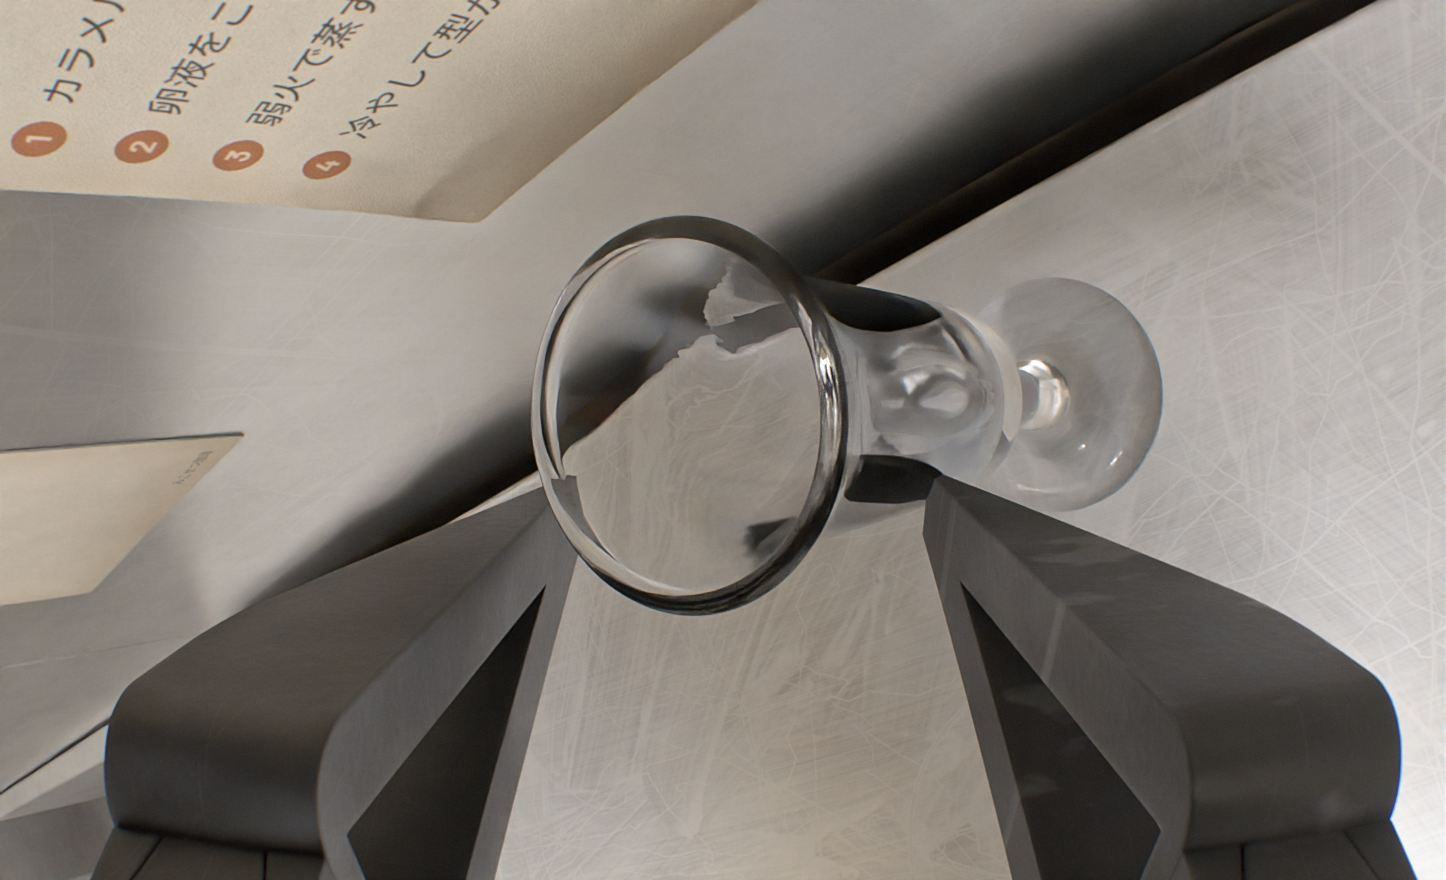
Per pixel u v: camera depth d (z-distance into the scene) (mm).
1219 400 195
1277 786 69
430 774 112
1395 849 67
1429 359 169
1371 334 176
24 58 93
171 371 185
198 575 339
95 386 176
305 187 145
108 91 105
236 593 387
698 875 282
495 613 112
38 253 129
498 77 138
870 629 246
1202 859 69
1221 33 200
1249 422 192
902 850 244
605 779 300
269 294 173
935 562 141
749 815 270
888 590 243
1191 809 69
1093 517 213
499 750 114
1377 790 69
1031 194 216
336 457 274
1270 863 68
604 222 198
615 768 297
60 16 90
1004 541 113
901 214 250
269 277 167
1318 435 184
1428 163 165
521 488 312
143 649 427
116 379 177
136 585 320
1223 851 69
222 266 157
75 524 239
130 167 121
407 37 121
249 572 362
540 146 160
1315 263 182
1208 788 69
